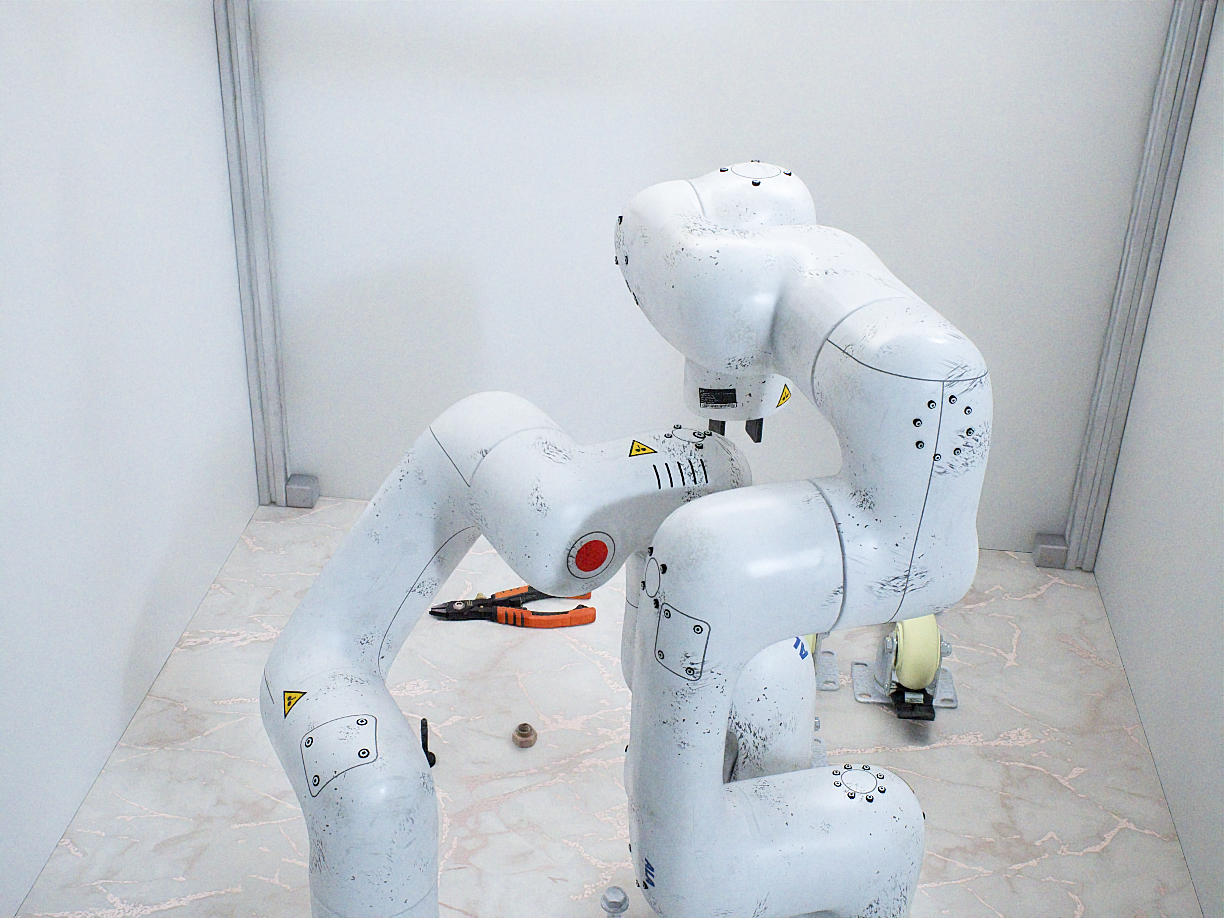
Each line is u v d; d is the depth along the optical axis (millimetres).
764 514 756
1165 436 1381
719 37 1411
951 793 1297
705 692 765
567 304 1555
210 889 1176
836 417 763
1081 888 1203
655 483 883
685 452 900
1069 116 1411
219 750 1318
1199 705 1229
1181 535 1311
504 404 945
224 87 1453
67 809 1227
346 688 943
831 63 1411
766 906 852
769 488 775
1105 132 1415
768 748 961
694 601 747
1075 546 1593
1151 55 1378
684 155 1468
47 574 1157
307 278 1572
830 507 766
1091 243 1467
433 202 1518
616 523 873
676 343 863
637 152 1471
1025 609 1542
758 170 928
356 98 1475
